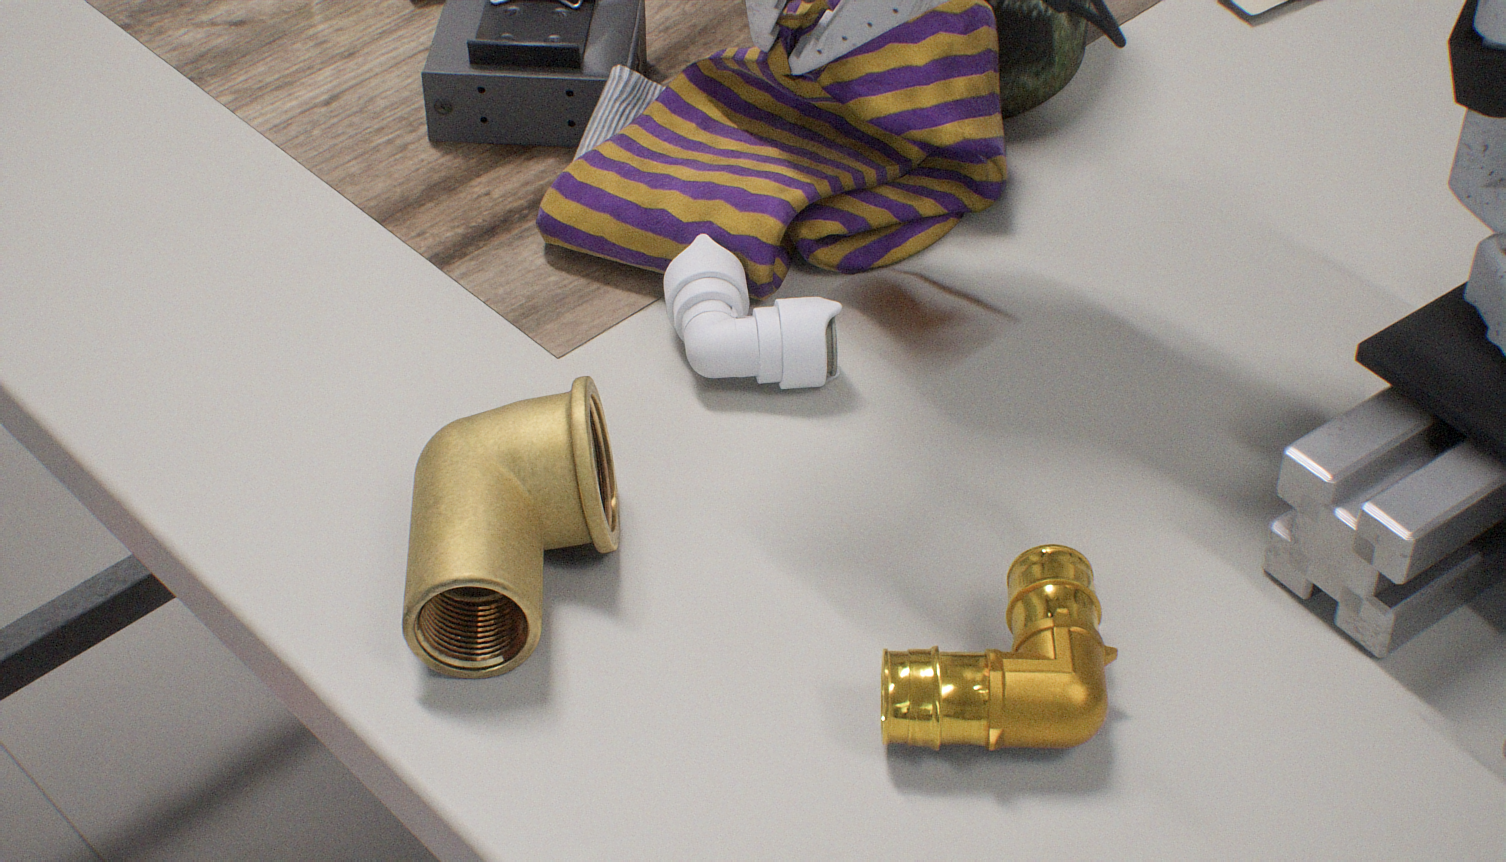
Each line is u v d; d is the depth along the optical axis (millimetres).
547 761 529
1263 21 768
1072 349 640
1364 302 654
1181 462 604
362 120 728
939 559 578
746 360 615
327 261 674
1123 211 688
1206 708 540
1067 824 514
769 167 655
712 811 517
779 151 669
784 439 612
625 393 627
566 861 507
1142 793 521
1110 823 514
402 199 696
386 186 701
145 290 664
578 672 550
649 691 545
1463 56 536
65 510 1705
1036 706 513
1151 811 517
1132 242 677
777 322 615
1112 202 692
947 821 515
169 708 1557
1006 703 513
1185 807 517
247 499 597
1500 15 523
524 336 646
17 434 643
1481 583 562
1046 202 692
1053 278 664
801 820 515
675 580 573
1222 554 578
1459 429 549
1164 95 735
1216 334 644
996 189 678
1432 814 516
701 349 615
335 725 547
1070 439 611
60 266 673
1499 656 552
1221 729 535
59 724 1548
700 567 576
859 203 666
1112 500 593
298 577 575
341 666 552
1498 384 554
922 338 644
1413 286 659
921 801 519
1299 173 702
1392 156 708
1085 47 757
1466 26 544
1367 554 537
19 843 1473
